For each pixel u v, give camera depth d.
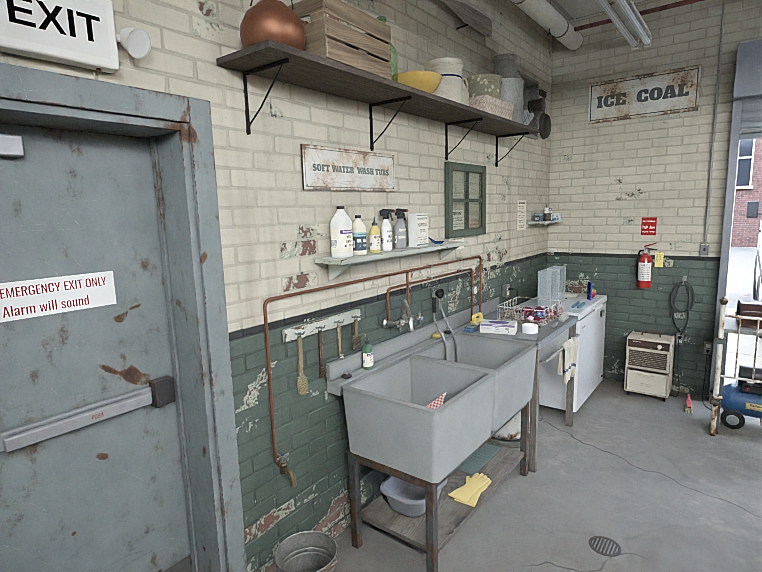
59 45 1.310
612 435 3.525
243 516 2.010
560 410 3.979
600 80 4.336
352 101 2.364
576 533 2.485
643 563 2.265
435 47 2.922
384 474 2.826
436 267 3.125
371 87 2.134
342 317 2.388
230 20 1.791
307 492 2.309
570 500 2.763
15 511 1.530
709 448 3.301
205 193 1.740
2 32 1.210
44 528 1.599
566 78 4.506
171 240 1.808
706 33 3.827
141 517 1.864
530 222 4.313
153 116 1.570
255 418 2.024
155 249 1.831
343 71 1.878
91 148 1.629
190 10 1.665
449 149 3.148
